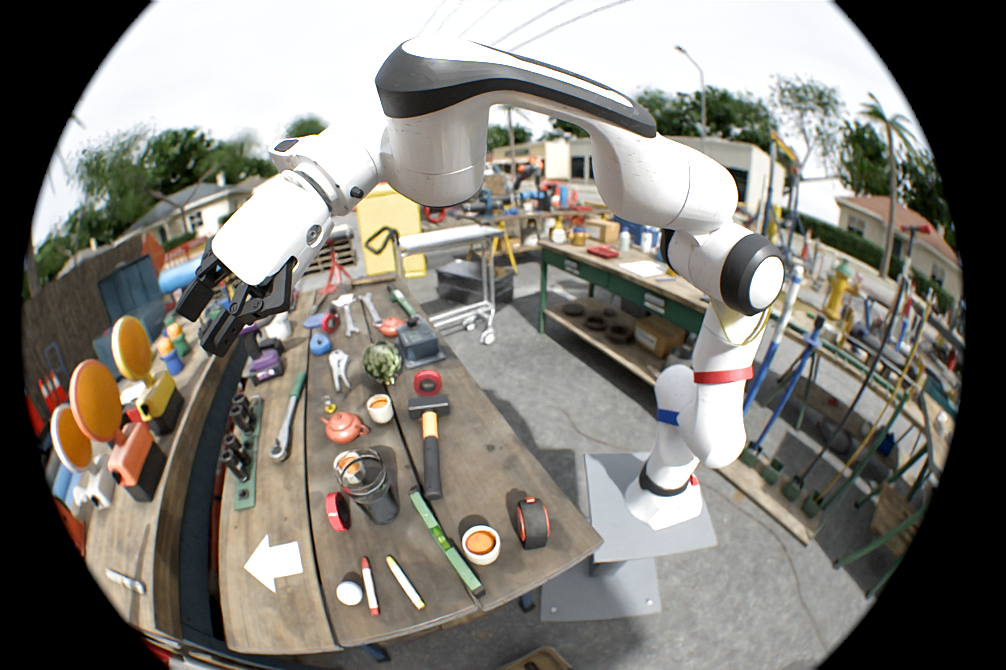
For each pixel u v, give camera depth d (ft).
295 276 0.796
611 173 0.873
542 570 1.332
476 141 0.798
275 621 0.858
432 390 2.657
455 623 2.016
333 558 1.335
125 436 1.063
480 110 0.687
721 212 0.931
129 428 1.169
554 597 2.861
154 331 7.041
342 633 0.923
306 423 2.346
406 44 0.550
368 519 1.610
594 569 2.926
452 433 2.288
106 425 0.854
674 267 1.367
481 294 9.959
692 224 0.991
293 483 1.779
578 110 0.685
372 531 1.538
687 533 1.856
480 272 10.261
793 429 4.491
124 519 0.765
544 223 20.861
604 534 2.011
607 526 2.071
